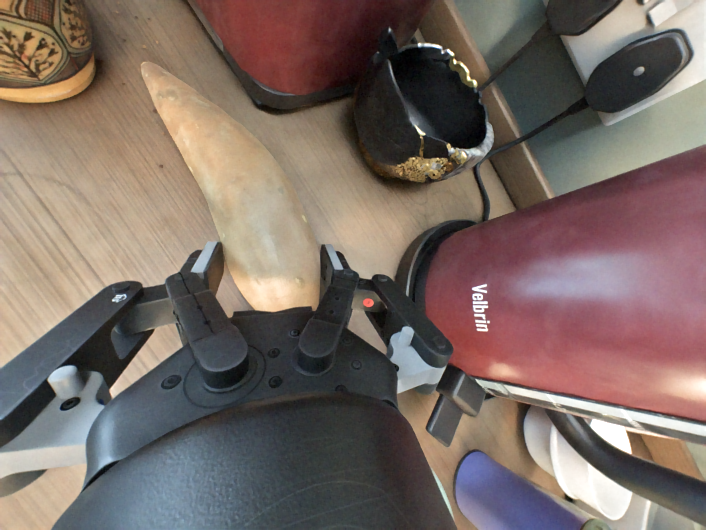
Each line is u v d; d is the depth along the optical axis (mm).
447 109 237
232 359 67
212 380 65
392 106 169
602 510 201
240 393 67
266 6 134
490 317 152
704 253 90
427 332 101
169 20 184
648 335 98
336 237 212
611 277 109
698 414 94
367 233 227
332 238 210
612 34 211
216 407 63
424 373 93
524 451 263
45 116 143
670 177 111
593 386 118
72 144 146
